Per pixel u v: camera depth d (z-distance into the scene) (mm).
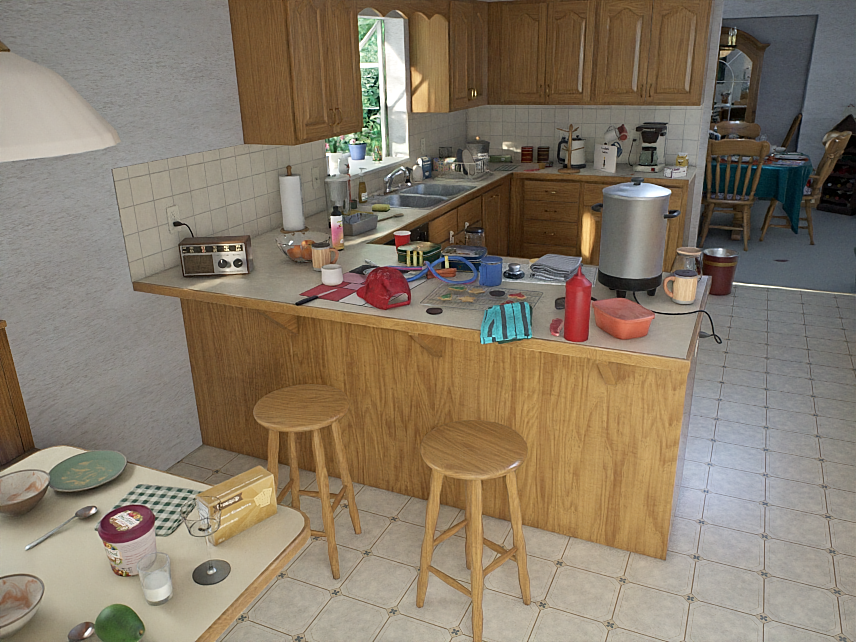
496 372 2638
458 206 4540
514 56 5392
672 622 2326
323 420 2373
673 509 2673
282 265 3116
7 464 2497
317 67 3406
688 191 4976
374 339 2823
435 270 2880
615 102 5216
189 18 3046
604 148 5268
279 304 2643
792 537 2711
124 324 2934
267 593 2497
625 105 5470
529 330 2246
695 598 2424
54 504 1759
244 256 2947
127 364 2976
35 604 1349
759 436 3416
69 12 2524
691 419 3588
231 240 2945
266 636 2312
